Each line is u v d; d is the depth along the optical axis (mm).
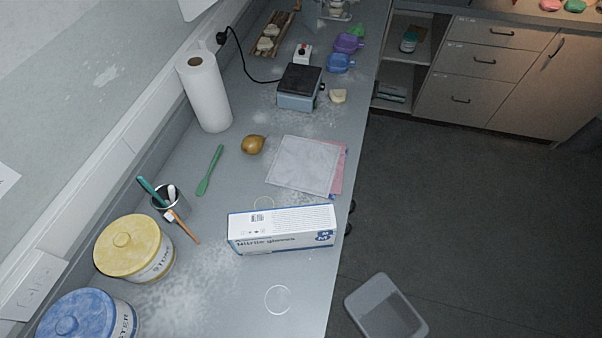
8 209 503
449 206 1762
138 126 721
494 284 1511
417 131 2095
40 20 488
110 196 720
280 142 911
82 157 621
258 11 1303
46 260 533
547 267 1552
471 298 1476
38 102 512
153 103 755
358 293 1324
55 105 542
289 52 1167
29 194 531
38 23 486
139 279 629
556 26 1359
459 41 1551
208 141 920
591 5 1381
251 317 639
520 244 1624
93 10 574
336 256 710
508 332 1390
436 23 1828
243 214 644
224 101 874
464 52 1585
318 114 974
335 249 719
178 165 870
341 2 1233
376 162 1953
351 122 951
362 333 1251
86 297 556
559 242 1626
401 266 1571
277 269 695
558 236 1645
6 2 439
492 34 1473
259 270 695
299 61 1089
